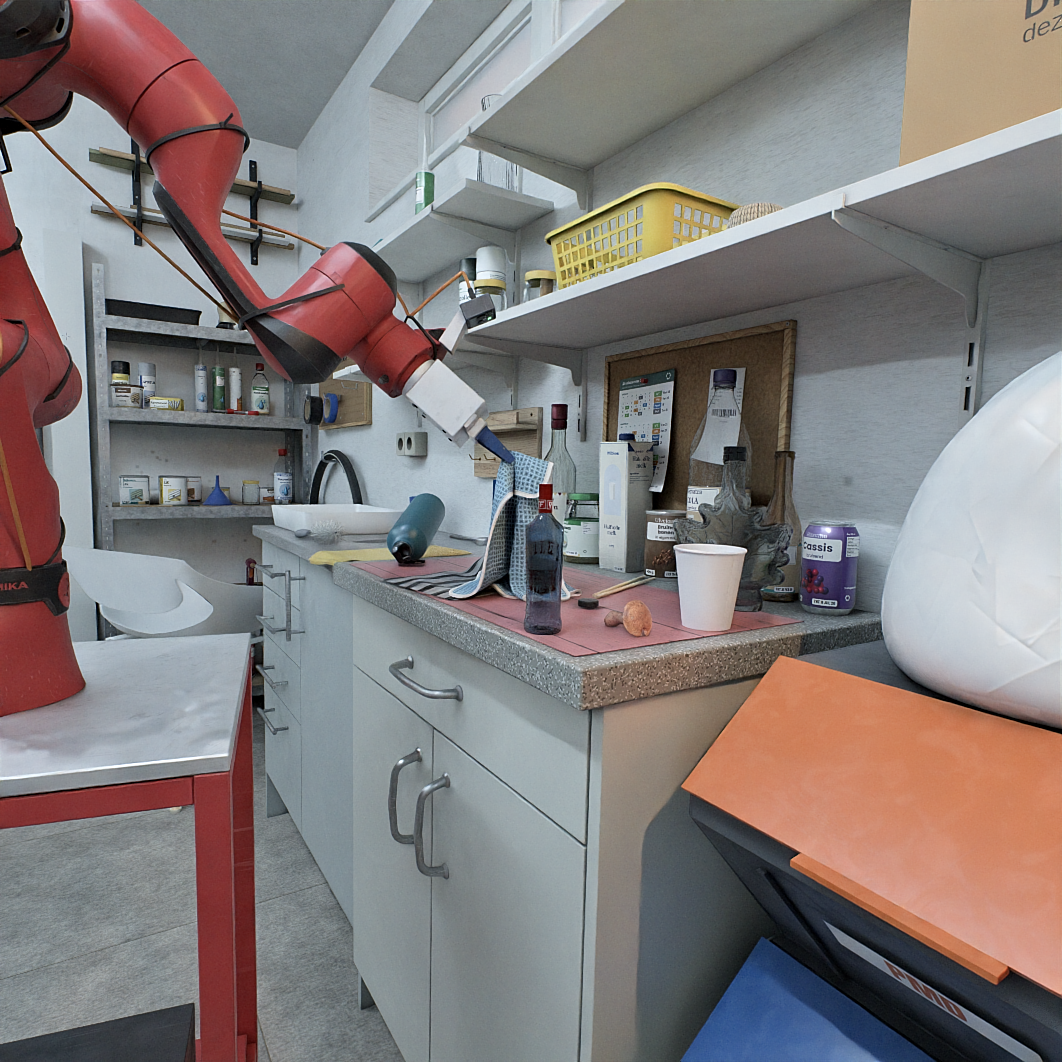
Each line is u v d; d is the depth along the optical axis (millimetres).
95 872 1816
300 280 794
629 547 1172
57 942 1550
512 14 1919
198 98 710
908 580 591
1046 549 504
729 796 589
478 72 2159
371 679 1163
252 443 3222
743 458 848
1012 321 747
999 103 531
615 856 654
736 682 723
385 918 1140
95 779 559
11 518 672
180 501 2836
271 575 1748
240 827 1013
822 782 554
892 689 586
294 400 3304
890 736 554
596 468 1373
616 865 656
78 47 672
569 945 684
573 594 936
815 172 942
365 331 829
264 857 1903
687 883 712
